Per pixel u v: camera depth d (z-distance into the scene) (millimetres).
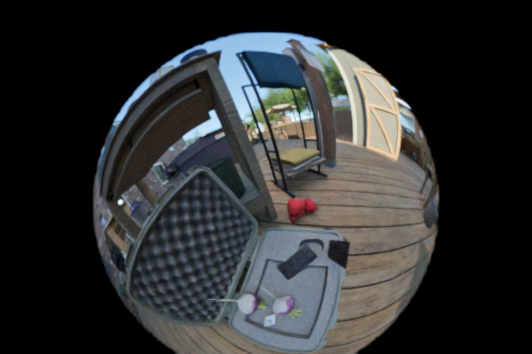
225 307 159
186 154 1319
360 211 342
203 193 223
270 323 125
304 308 149
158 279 61
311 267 246
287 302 150
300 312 137
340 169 659
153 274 58
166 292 61
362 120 645
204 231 208
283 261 271
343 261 130
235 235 303
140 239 58
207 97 175
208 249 205
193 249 171
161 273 79
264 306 168
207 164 1489
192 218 188
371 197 352
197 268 161
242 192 415
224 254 246
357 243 256
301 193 598
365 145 978
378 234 213
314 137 2254
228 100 136
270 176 906
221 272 220
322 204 478
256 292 220
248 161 285
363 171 535
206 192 227
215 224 246
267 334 86
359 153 814
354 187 465
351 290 142
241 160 577
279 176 853
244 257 290
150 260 67
